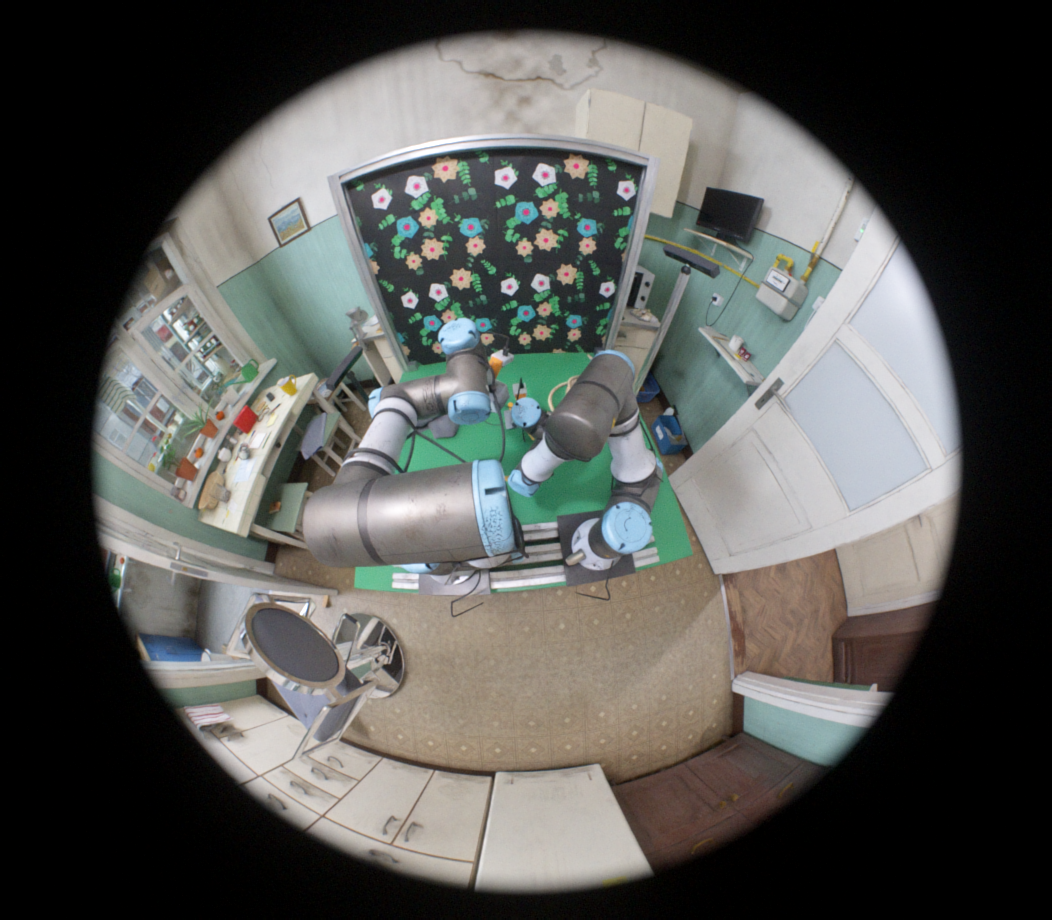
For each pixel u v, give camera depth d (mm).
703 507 1209
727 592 1078
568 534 544
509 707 820
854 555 795
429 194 377
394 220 420
